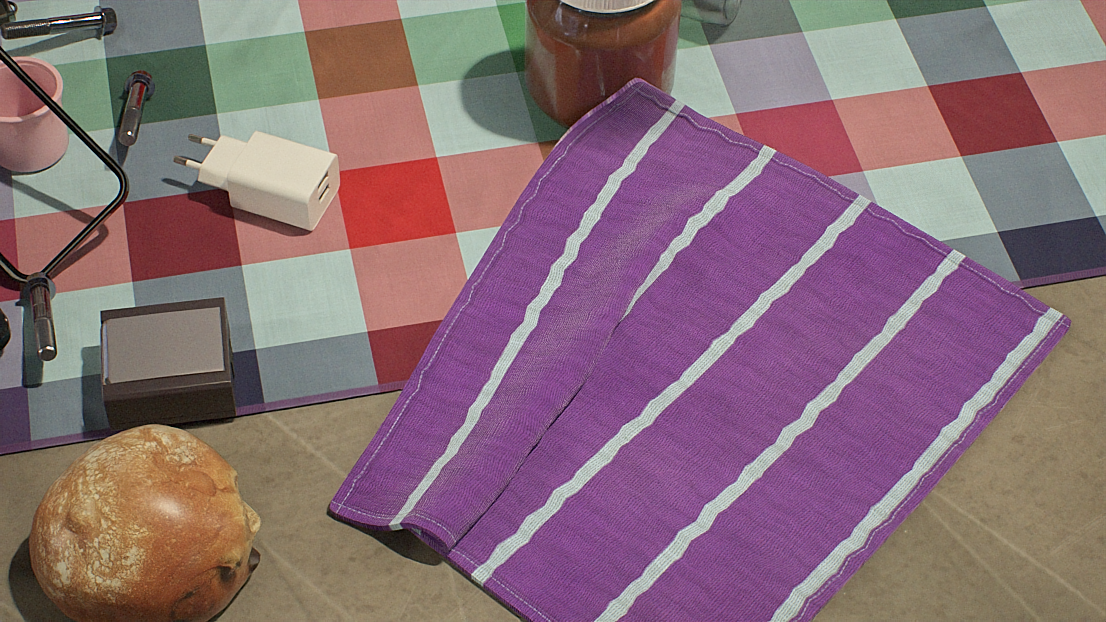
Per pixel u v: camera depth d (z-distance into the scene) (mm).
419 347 1045
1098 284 1085
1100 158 1142
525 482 990
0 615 941
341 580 957
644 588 954
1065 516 990
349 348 1044
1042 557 975
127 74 1167
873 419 1020
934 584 963
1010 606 957
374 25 1198
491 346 1042
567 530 973
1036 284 1082
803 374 1037
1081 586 965
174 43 1184
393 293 1068
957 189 1125
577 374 1016
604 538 971
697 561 964
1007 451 1014
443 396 1022
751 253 1086
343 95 1160
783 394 1028
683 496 987
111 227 1092
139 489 911
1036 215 1114
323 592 953
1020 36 1205
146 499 909
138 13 1200
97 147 1061
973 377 1038
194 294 1064
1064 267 1090
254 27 1194
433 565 964
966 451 1013
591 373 1033
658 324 1054
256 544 969
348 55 1181
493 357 1037
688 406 1022
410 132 1143
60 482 928
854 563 965
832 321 1058
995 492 998
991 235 1103
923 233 1098
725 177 1119
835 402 1026
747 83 1174
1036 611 955
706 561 964
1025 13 1218
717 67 1182
